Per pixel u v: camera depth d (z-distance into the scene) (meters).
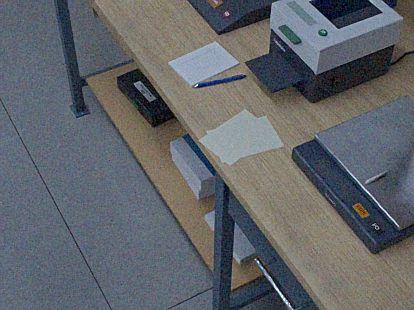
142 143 2.632
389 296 1.382
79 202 2.673
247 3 1.931
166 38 1.901
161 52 1.863
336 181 1.516
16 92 3.070
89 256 2.513
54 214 2.635
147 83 2.761
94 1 2.013
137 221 2.616
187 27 1.933
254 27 1.934
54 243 2.549
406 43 1.892
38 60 3.210
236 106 1.730
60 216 2.629
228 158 1.616
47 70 3.165
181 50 1.869
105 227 2.597
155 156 2.590
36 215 2.632
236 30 1.925
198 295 2.411
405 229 1.435
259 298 2.250
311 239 1.471
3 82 3.112
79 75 2.847
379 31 1.665
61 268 2.480
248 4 1.928
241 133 1.668
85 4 3.488
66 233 2.579
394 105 1.646
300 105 1.734
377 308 1.365
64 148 2.855
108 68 2.935
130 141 2.639
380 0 1.724
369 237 1.424
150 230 2.589
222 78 1.797
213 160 1.622
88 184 2.731
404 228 1.436
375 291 1.390
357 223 1.447
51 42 3.294
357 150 1.552
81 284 2.437
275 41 1.769
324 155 1.566
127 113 2.736
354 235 1.478
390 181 1.494
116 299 2.399
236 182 1.571
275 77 1.714
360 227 1.441
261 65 1.743
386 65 1.775
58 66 3.184
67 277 2.456
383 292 1.388
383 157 1.539
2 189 2.713
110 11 1.978
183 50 1.869
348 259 1.438
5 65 3.186
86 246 2.541
